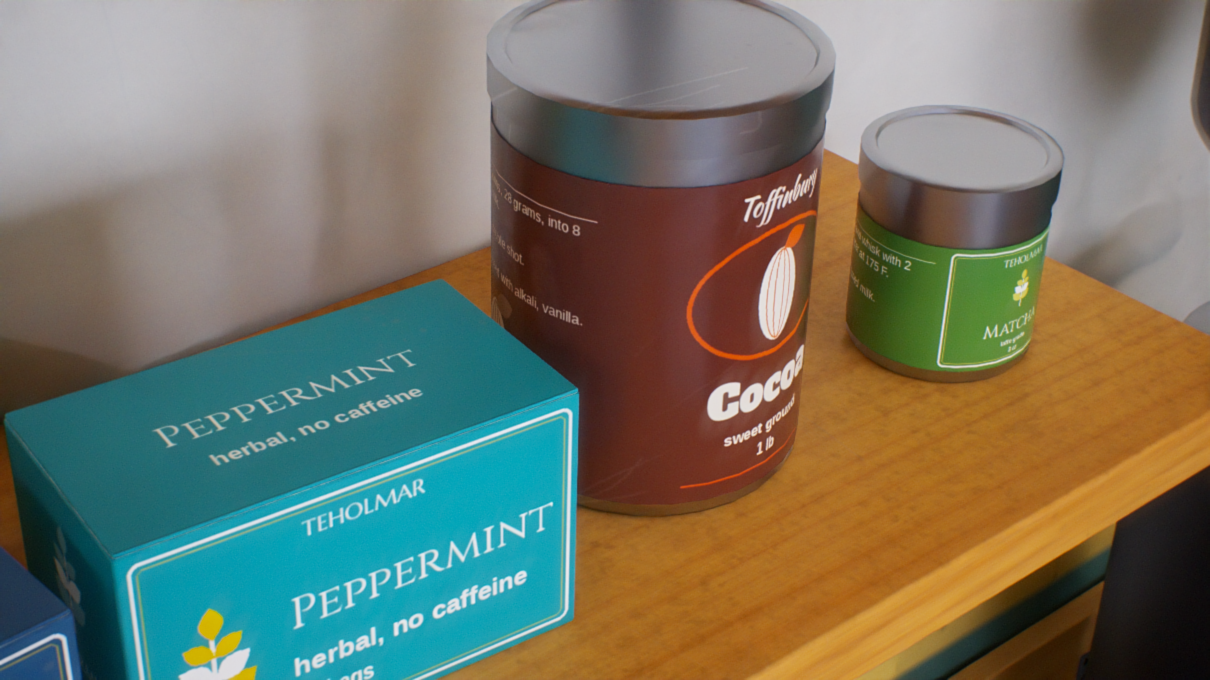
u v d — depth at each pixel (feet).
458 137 2.302
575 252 1.776
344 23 2.121
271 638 1.565
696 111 1.689
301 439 1.571
